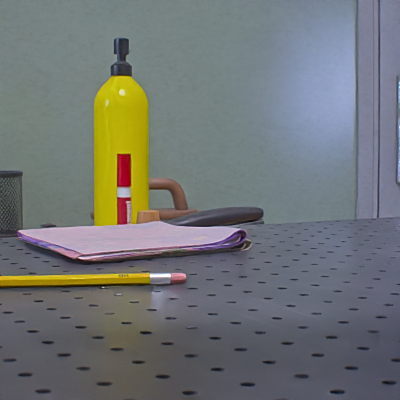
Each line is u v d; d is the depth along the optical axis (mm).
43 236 755
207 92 1471
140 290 548
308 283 573
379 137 1634
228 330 438
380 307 493
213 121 1480
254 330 438
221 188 1495
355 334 427
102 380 348
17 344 405
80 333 430
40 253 713
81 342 411
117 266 646
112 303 506
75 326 445
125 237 750
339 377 351
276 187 1545
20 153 1334
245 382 346
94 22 1372
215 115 1480
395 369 362
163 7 1424
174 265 652
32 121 1339
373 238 815
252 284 570
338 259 681
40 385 339
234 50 1488
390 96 1638
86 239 735
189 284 571
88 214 1391
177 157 1454
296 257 693
